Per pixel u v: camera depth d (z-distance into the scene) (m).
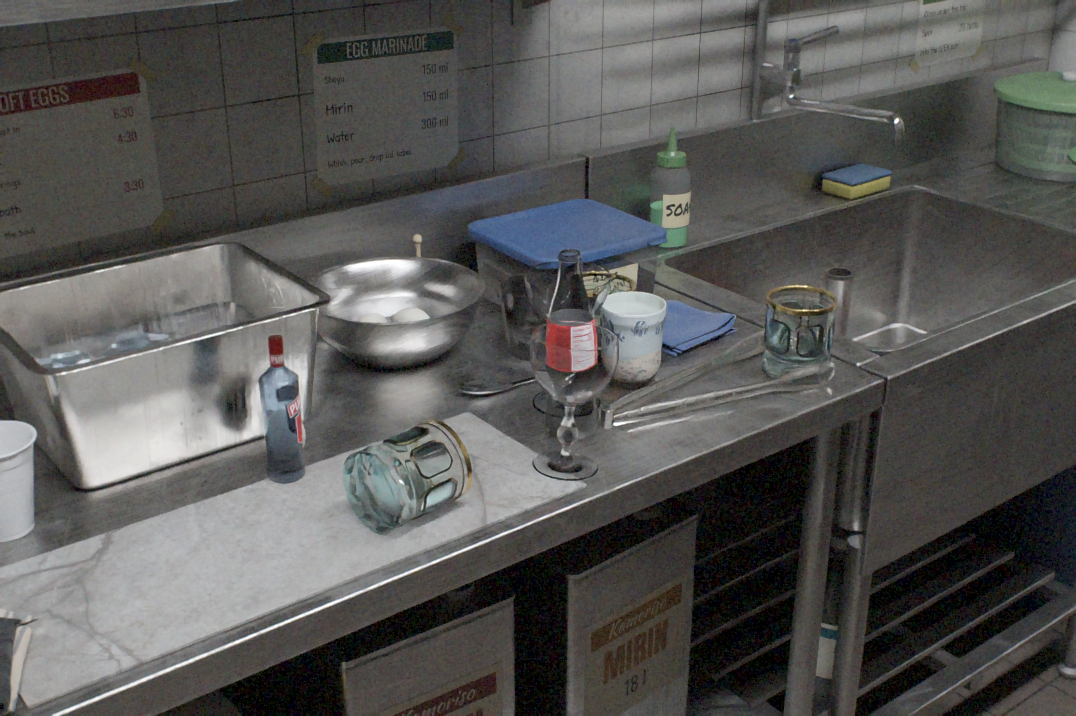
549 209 1.842
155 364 1.298
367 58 1.671
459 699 1.550
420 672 1.499
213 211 1.609
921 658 2.096
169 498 1.308
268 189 1.646
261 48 1.578
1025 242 2.143
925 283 2.326
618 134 1.982
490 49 1.786
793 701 1.750
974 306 2.255
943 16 2.380
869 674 2.043
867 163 2.335
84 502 1.301
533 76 1.847
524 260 1.669
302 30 1.604
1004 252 2.180
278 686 1.635
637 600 1.685
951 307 2.294
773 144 2.162
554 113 1.892
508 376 1.573
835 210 2.176
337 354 1.634
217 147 1.584
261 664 1.114
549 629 1.649
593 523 1.320
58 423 1.273
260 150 1.621
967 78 2.439
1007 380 1.755
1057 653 2.364
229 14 1.539
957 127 2.470
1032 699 2.246
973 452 1.761
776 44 2.133
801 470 1.793
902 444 1.642
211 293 1.572
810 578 1.667
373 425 1.455
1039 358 1.790
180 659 1.069
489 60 1.791
